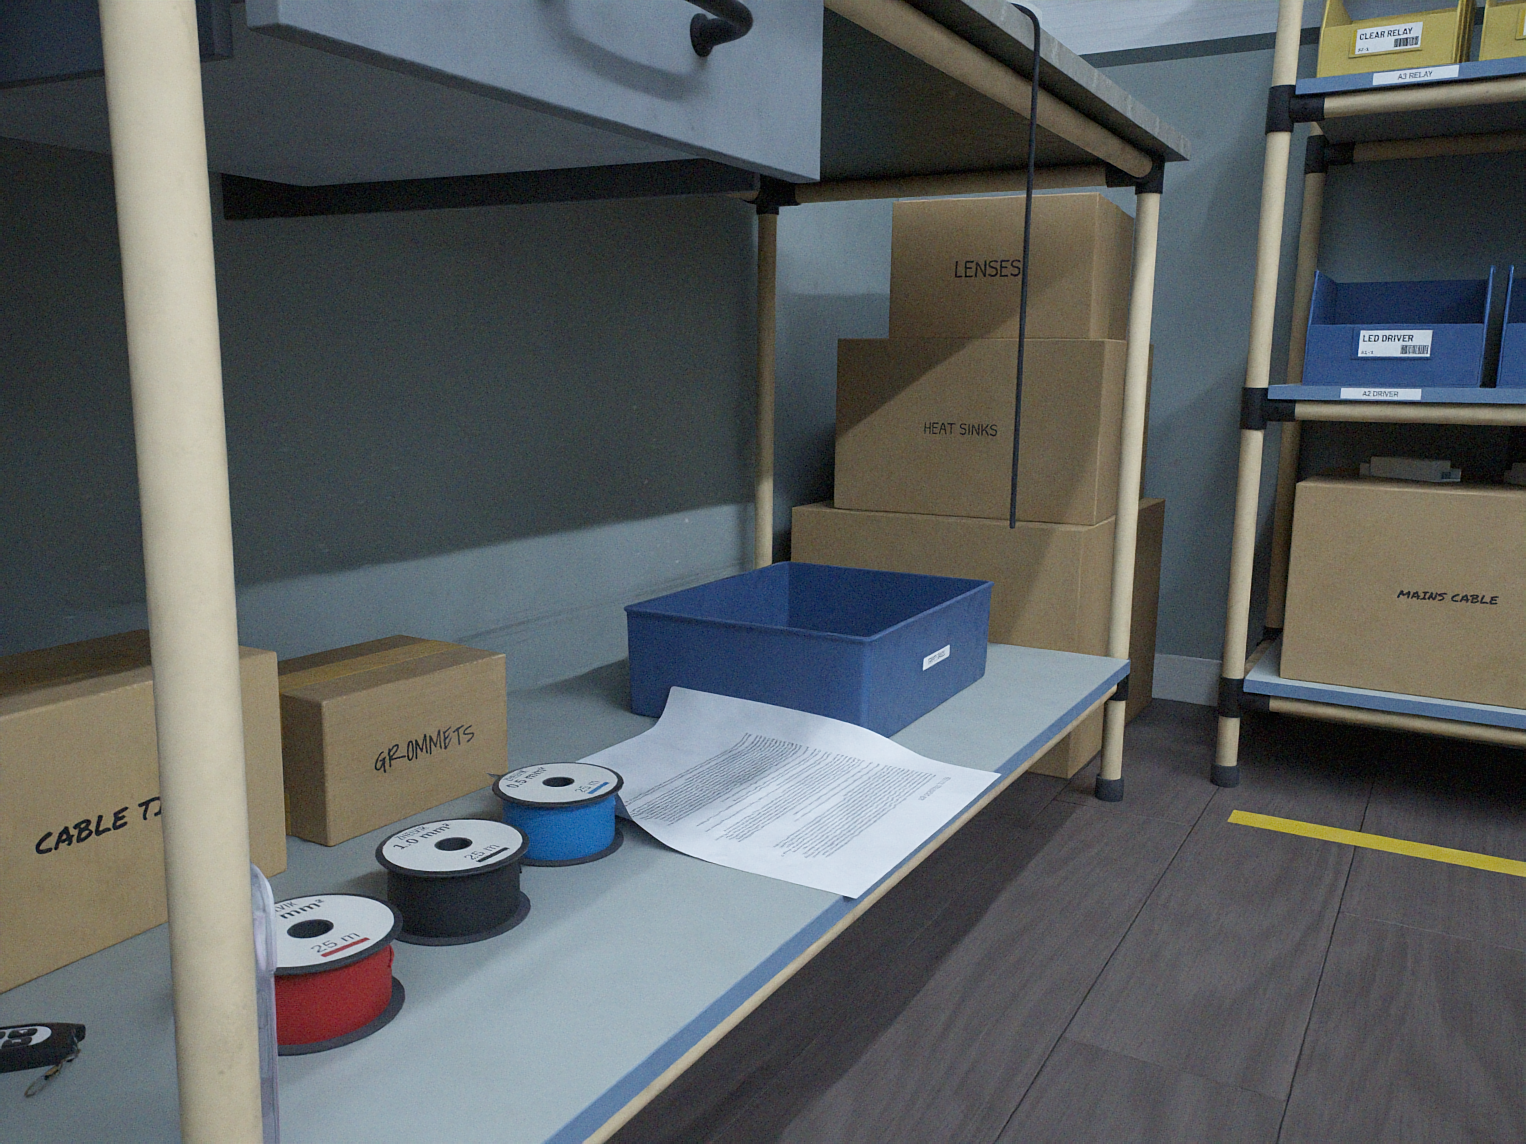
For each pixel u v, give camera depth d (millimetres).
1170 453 2183
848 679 1240
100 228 1024
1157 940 1302
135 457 1068
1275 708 1732
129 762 826
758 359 1884
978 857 1510
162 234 414
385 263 1285
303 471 1220
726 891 923
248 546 1174
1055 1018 1144
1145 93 2122
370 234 1265
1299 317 2014
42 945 787
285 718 1002
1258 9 2023
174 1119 646
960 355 1825
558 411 1547
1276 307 2069
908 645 1316
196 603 436
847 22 961
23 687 815
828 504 2004
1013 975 1222
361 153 810
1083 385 1756
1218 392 2131
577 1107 657
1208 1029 1131
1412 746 1985
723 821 1061
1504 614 1600
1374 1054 1097
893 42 907
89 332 1024
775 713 1282
